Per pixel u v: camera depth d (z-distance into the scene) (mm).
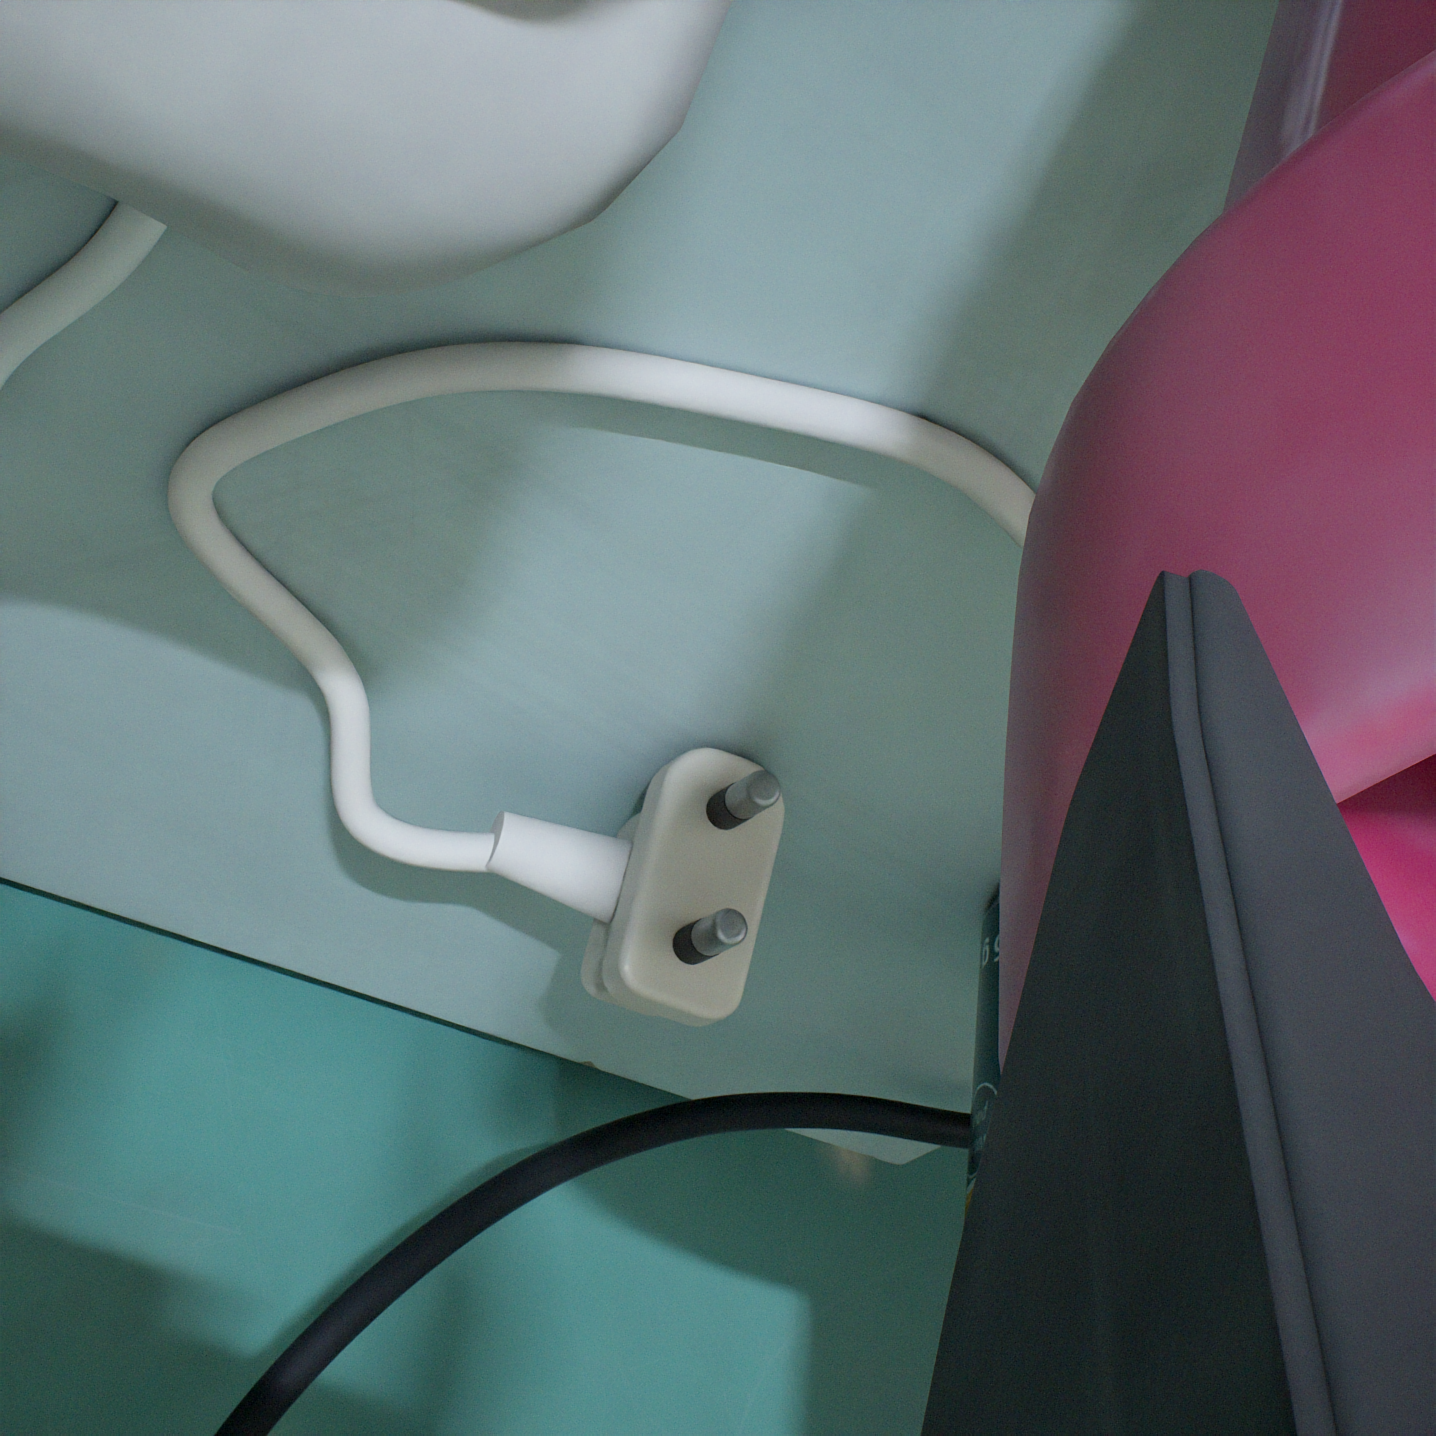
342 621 387
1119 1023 96
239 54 187
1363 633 131
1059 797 155
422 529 365
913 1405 533
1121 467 156
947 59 281
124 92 191
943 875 429
